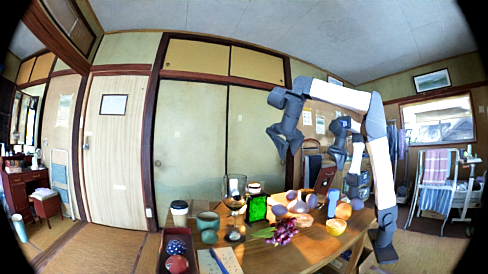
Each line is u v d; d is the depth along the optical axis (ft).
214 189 5.201
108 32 3.624
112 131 3.885
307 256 1.000
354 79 8.196
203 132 5.215
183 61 5.073
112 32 3.706
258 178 5.736
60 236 1.356
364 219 1.402
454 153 2.080
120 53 3.988
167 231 1.296
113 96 3.966
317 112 7.159
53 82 2.544
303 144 6.639
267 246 1.235
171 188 4.650
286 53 6.615
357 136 2.494
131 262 2.244
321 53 6.166
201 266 0.889
